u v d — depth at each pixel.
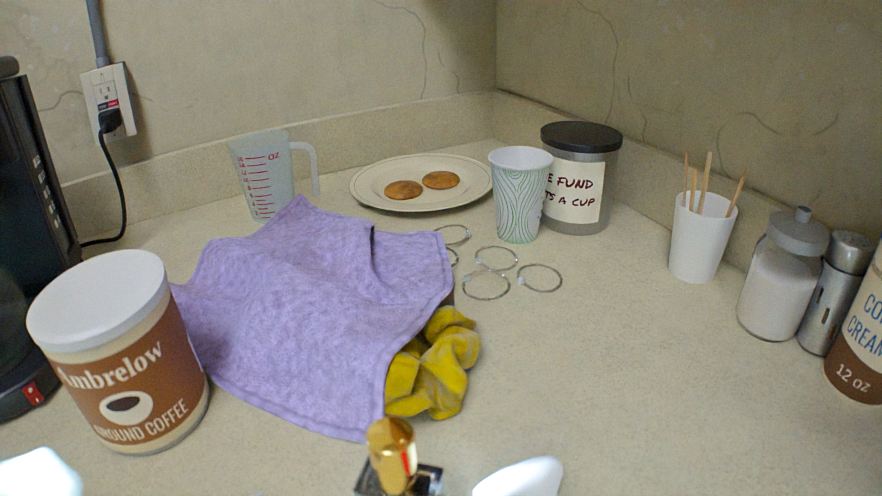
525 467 0.297
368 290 0.514
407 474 0.235
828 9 0.374
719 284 0.529
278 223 0.682
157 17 0.615
